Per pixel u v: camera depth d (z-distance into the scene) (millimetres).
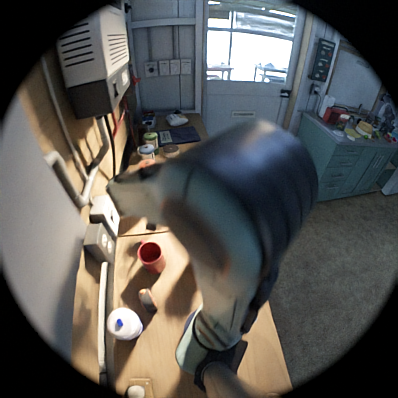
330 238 1725
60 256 184
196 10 1001
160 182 81
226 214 58
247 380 397
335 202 2075
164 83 1435
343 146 1395
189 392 375
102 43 295
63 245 195
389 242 1634
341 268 1488
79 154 454
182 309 555
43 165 169
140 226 774
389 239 1662
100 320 533
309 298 1328
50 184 182
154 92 1476
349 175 1707
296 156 75
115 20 352
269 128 81
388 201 2101
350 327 1102
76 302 336
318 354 1002
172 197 73
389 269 1406
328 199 1957
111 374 437
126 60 512
